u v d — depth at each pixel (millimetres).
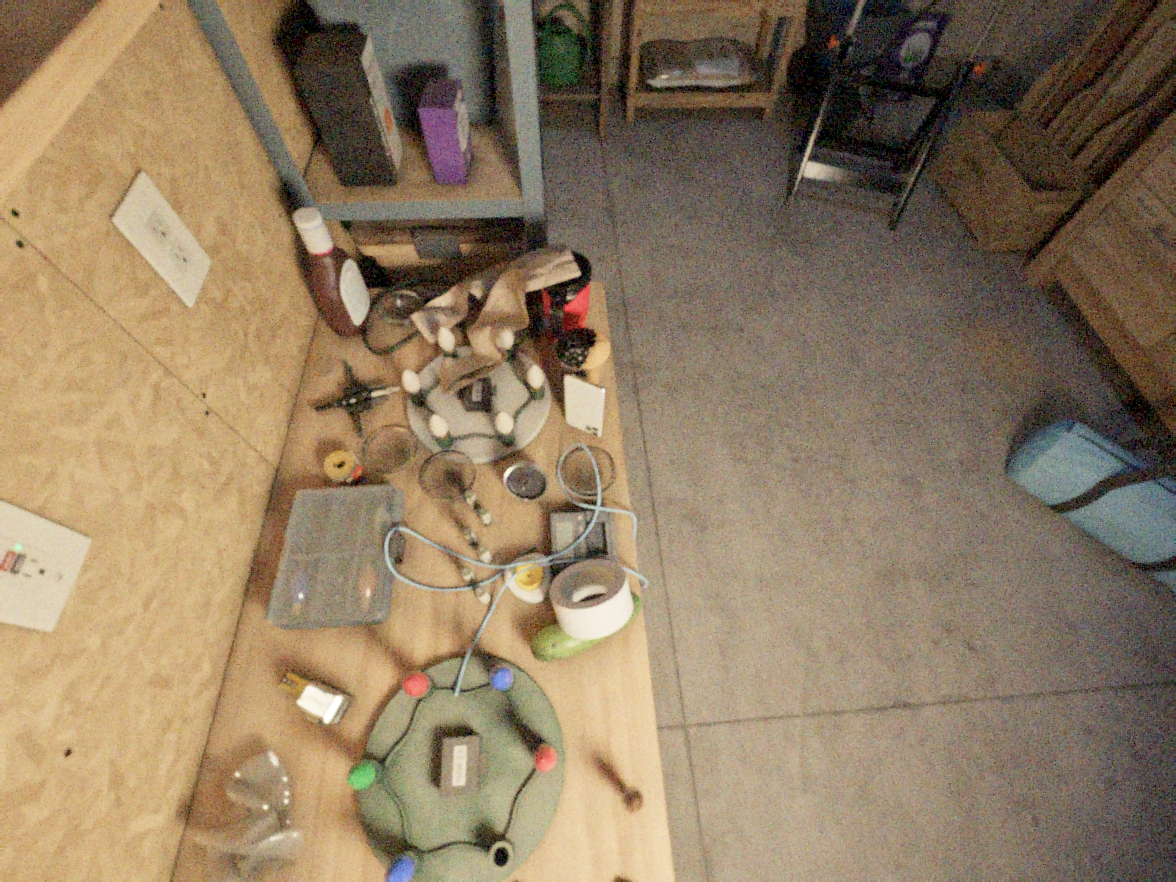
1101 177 2168
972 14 2840
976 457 1801
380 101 923
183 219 670
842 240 2365
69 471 498
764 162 2656
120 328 564
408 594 763
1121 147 2056
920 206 2511
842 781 1306
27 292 466
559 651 692
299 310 962
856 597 1542
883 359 2013
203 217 709
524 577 763
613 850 619
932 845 1246
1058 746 1360
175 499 632
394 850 604
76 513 503
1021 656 1472
